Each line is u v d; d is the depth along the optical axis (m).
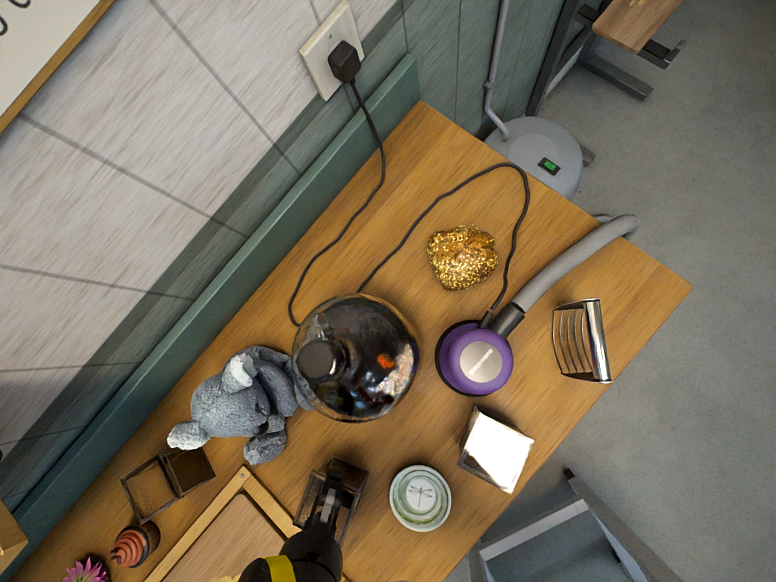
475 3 0.653
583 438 1.319
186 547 0.619
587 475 1.300
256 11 0.359
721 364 1.282
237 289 0.621
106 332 0.488
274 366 0.583
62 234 0.357
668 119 1.429
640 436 1.291
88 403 0.556
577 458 1.313
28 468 0.548
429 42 0.623
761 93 1.387
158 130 0.362
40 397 0.473
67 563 0.661
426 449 0.588
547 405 0.568
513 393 0.579
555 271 0.549
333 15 0.425
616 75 1.452
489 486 0.565
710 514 1.225
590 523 1.278
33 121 0.282
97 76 0.295
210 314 0.608
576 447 1.319
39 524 0.628
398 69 0.582
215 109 0.395
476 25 0.707
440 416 0.592
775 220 1.318
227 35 0.353
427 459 0.586
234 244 0.575
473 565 1.080
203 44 0.341
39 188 0.315
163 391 0.655
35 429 0.505
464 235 0.594
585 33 1.285
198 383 0.669
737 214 1.341
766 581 1.175
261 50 0.391
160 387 0.638
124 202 0.385
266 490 0.612
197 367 0.674
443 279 0.600
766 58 1.402
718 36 1.443
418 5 0.538
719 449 1.247
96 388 0.547
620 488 1.278
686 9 1.479
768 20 1.421
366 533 0.585
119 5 0.276
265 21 0.373
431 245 0.612
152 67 0.321
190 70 0.348
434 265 0.607
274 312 0.664
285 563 0.354
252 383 0.487
